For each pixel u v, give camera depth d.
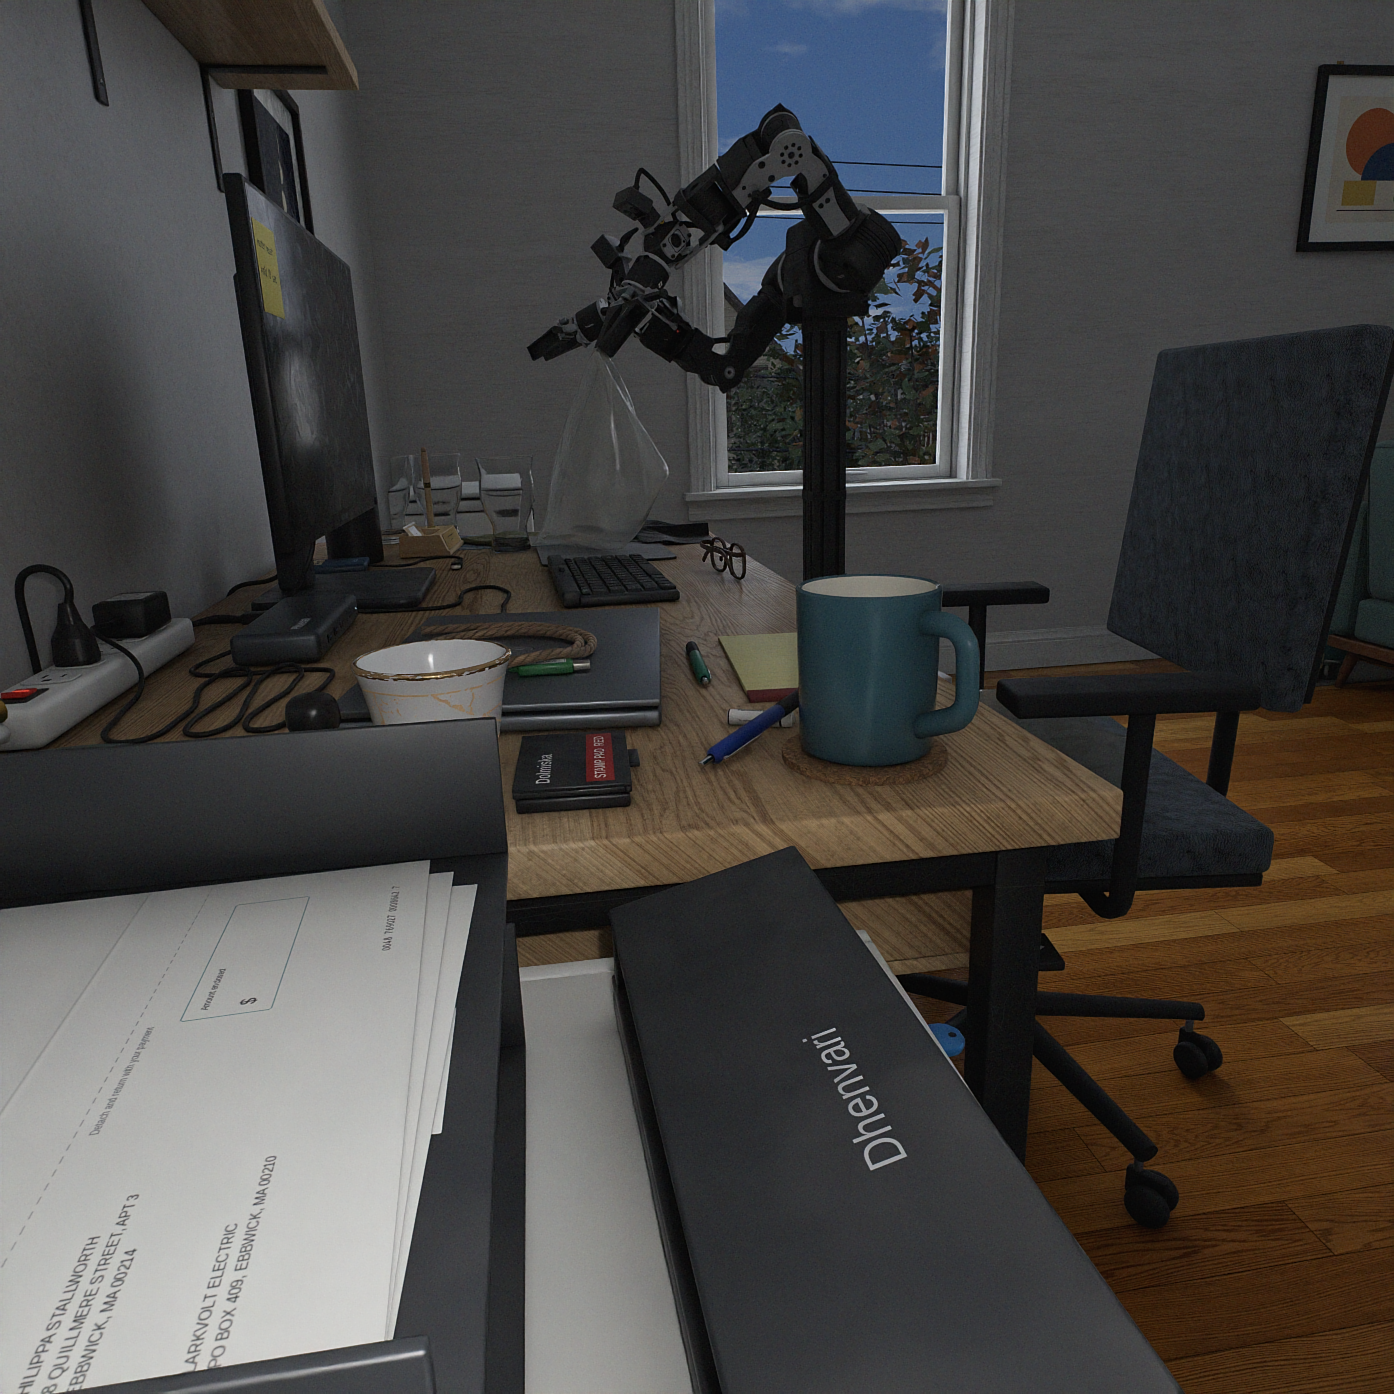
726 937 0.358
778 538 3.378
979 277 3.240
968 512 3.457
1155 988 1.646
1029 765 0.566
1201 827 1.114
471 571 1.364
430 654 0.607
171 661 0.895
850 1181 0.242
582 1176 0.327
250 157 1.617
